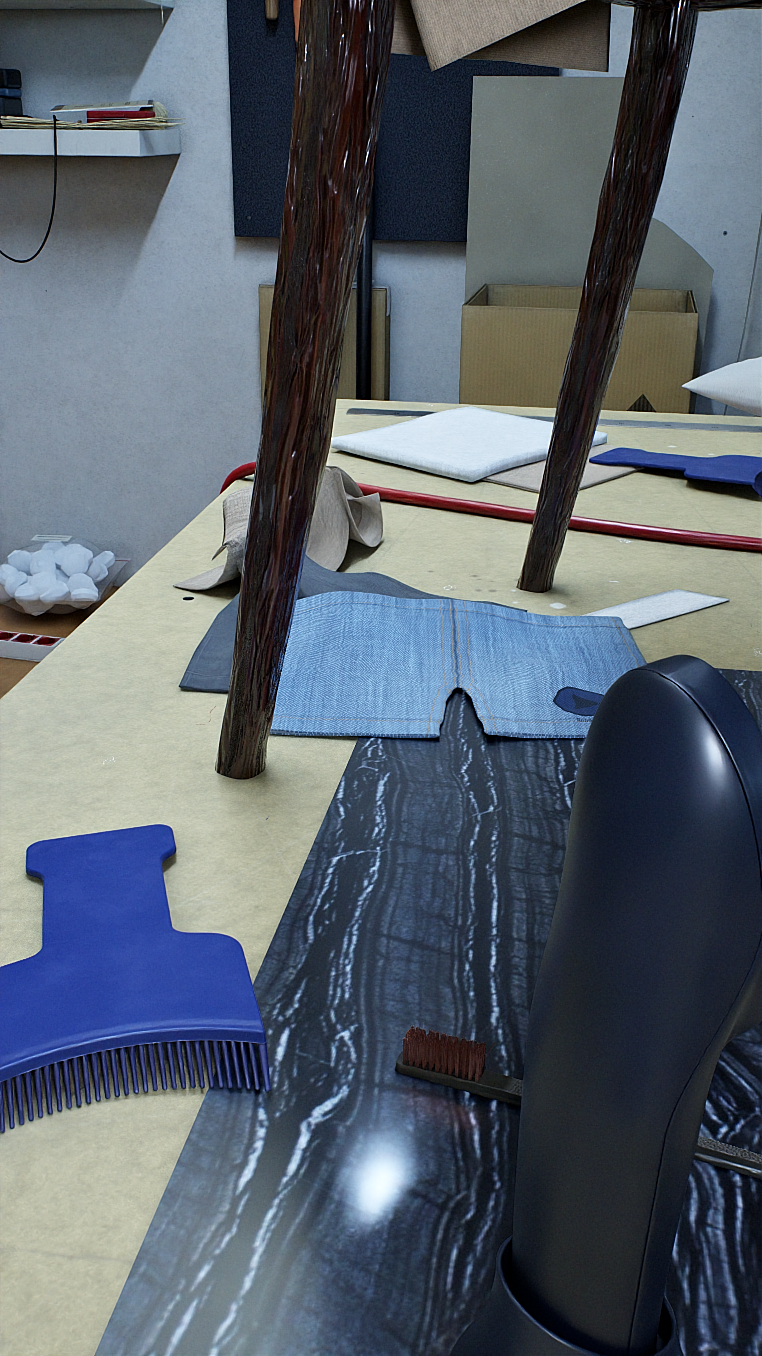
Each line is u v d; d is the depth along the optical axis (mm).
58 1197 400
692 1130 278
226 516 933
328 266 532
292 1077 448
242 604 614
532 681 748
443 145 2749
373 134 520
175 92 2847
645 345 2417
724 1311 361
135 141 2639
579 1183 284
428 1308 361
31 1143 421
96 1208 396
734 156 2706
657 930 259
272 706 643
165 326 3051
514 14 431
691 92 2674
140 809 624
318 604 843
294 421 563
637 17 745
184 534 1034
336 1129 425
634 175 774
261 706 635
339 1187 402
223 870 574
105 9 2806
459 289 2904
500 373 2487
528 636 824
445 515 1090
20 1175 408
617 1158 276
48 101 2900
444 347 2959
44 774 656
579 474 872
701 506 1122
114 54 2838
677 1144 275
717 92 2666
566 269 2778
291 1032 470
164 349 3073
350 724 703
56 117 2910
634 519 1083
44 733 700
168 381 3101
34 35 2851
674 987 261
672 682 255
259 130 2800
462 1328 355
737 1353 349
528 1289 307
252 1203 396
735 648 820
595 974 269
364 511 1016
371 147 522
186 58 2816
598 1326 296
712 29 2624
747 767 247
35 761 669
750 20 2606
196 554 987
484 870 572
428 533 1042
